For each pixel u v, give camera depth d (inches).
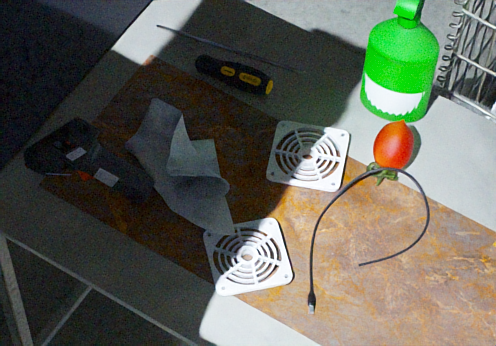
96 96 76.61
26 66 97.29
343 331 68.68
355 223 71.98
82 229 72.09
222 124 75.43
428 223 71.78
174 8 79.86
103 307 97.10
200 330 68.88
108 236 71.84
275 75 77.20
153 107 74.78
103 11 103.72
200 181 72.94
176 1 80.14
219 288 69.42
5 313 82.94
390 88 72.84
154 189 73.27
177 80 77.06
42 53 98.44
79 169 71.47
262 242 70.82
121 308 97.03
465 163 73.90
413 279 70.17
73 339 95.81
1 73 94.60
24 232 72.04
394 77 71.95
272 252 71.13
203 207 70.29
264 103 76.19
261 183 73.37
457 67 82.83
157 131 74.74
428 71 71.35
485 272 70.33
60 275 98.51
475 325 68.75
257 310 69.43
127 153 74.52
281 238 70.90
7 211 72.74
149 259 71.08
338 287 70.00
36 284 98.15
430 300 69.53
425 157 74.14
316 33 109.76
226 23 79.22
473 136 74.82
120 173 70.98
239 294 69.87
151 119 74.78
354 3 111.33
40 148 71.35
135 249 71.40
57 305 97.24
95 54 106.23
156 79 77.12
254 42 78.46
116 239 71.74
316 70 77.34
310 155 74.27
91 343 95.63
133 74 77.33
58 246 71.57
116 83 77.07
